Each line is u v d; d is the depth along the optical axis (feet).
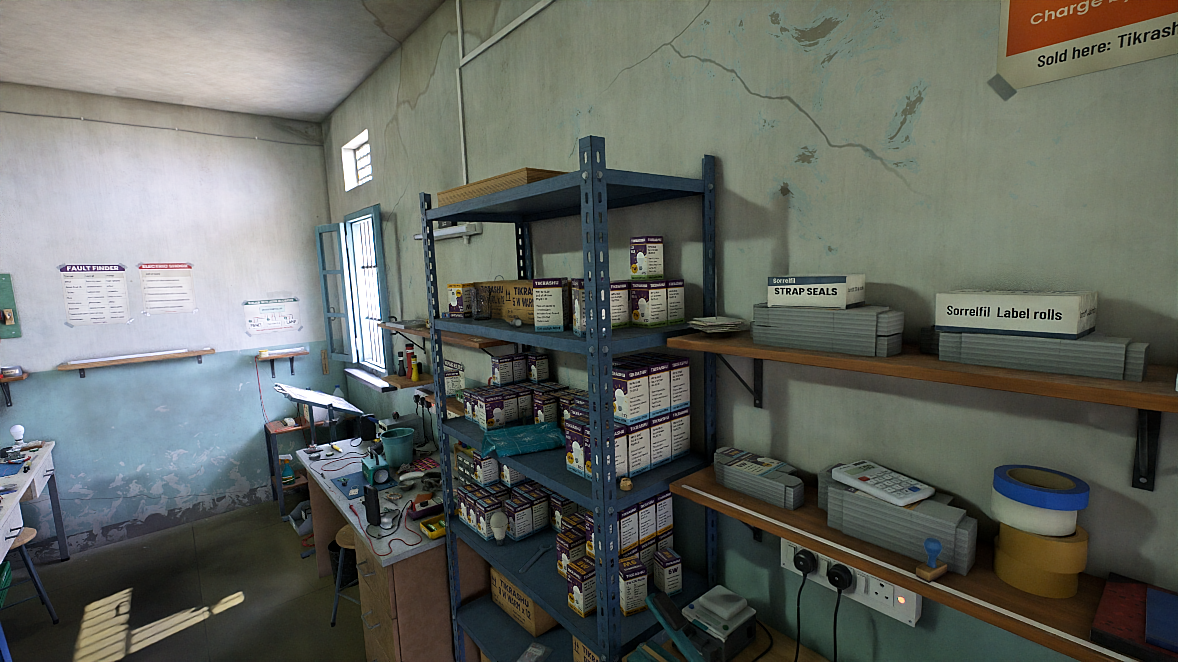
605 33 5.044
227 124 12.027
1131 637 2.209
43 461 9.528
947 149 3.006
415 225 9.226
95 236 10.756
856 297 3.172
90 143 10.606
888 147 3.242
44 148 10.201
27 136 10.045
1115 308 2.547
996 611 2.474
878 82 3.245
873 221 3.357
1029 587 2.595
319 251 13.134
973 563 2.844
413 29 8.306
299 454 9.200
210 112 11.811
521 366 6.234
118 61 9.092
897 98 3.174
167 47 8.618
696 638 3.988
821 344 3.129
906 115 3.147
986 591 2.621
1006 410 2.927
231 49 8.784
